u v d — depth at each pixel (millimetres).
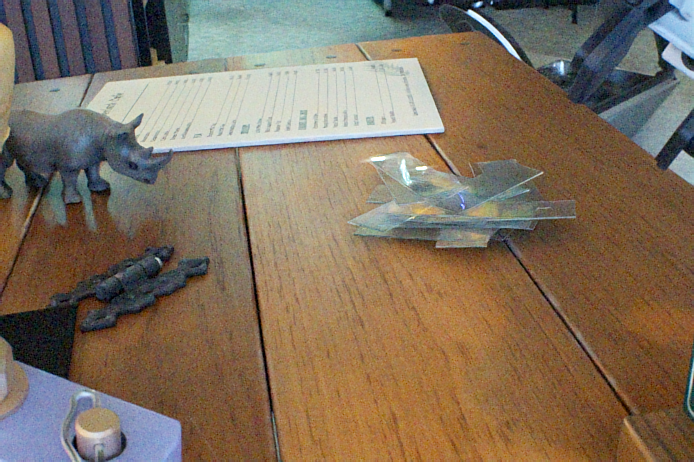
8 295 431
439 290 407
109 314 401
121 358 372
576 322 373
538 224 463
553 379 337
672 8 392
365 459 303
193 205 519
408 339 371
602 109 2233
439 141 590
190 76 779
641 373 336
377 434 315
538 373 342
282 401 337
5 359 246
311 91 705
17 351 374
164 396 345
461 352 359
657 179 507
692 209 467
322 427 321
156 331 390
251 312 400
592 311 380
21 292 433
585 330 367
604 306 383
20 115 527
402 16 4493
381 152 578
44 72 1512
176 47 2795
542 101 656
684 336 356
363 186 527
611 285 399
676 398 319
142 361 369
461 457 300
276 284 423
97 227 500
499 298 396
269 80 745
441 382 341
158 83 766
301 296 411
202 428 325
